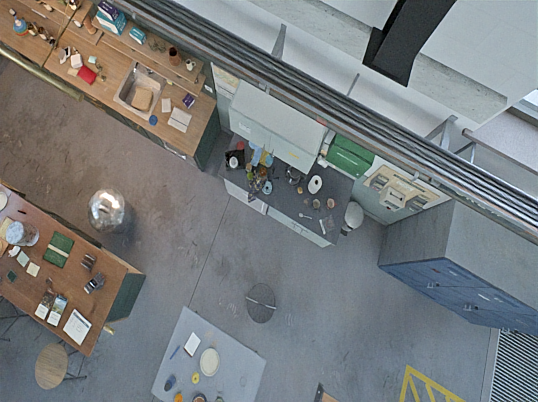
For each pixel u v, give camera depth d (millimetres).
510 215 2247
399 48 1841
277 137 3247
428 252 3412
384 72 2032
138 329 4436
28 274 3707
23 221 3855
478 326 4582
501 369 4449
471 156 2427
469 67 2000
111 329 4242
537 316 3025
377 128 2402
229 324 4488
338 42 2310
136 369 4312
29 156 5005
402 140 2367
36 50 4474
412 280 4276
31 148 5039
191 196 4926
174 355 3725
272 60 2521
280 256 4742
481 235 3152
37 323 4415
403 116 2689
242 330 4473
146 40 3723
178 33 2526
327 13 2151
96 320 3607
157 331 4437
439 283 3761
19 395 4194
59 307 3615
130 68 4446
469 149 2599
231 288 4608
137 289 4442
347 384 4345
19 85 5303
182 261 4681
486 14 1696
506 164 2519
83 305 3642
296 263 4724
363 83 2617
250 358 3742
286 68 2487
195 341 3762
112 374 4288
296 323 4518
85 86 4359
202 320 3829
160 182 4966
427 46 2034
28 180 4910
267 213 4873
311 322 4527
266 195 4077
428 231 3564
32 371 4267
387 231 4777
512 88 1964
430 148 2356
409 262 3768
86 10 3880
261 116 3274
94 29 4173
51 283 3690
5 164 4962
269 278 4659
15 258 3746
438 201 3523
